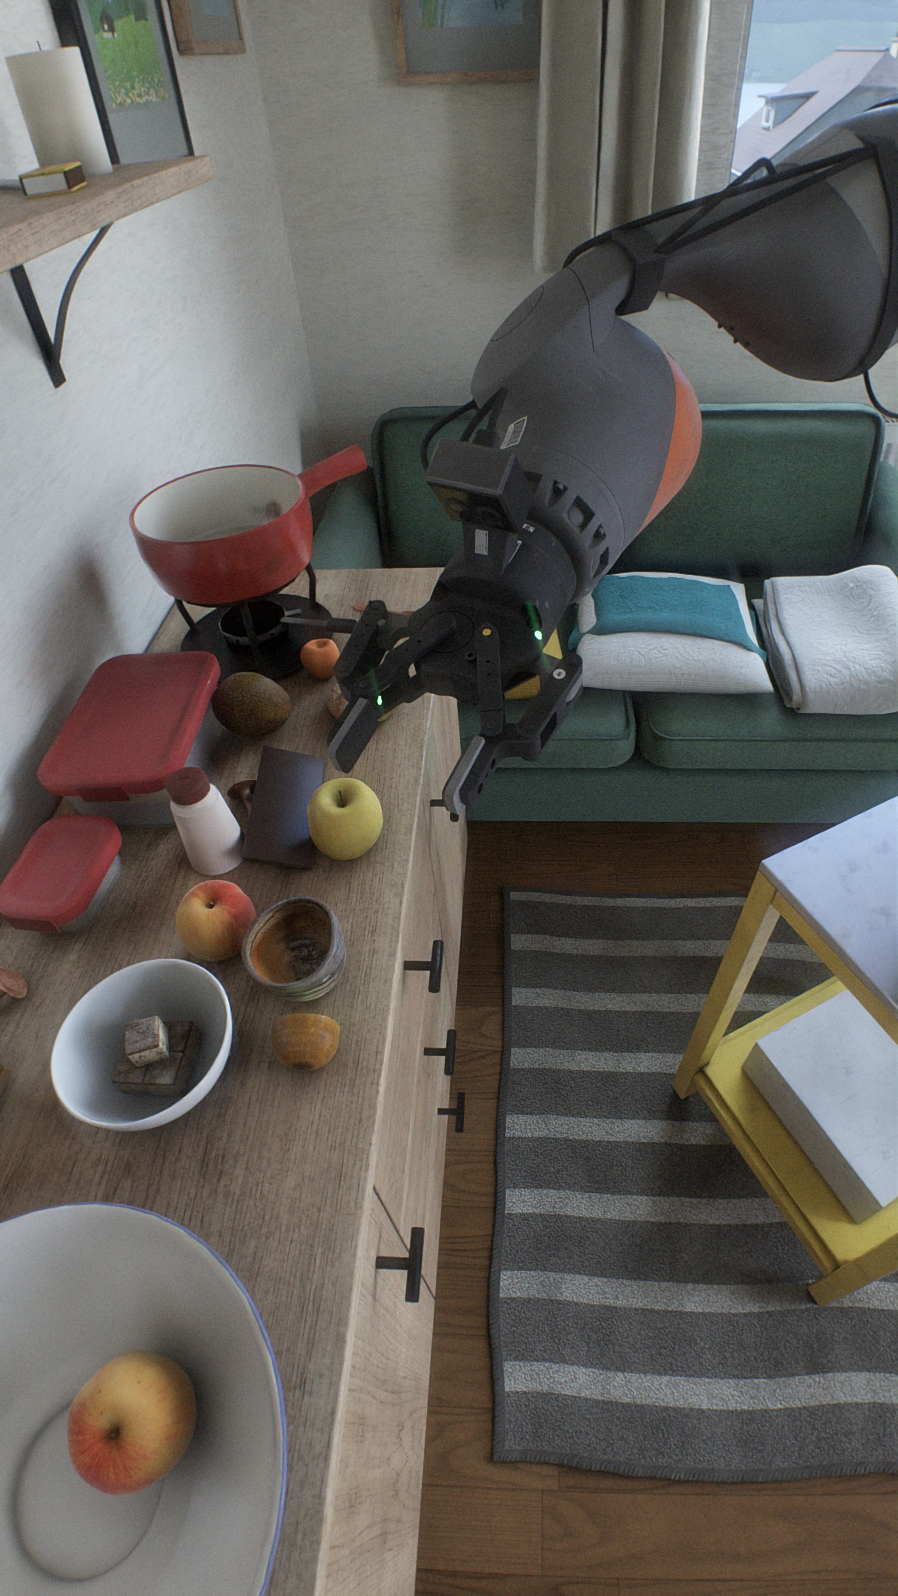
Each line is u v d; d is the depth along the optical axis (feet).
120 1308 1.505
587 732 4.723
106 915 2.339
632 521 1.487
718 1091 3.987
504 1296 3.784
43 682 2.635
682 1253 3.878
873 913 2.625
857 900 2.665
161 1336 1.482
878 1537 3.056
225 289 4.138
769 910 2.900
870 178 1.255
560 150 4.527
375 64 4.423
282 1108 1.905
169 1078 1.827
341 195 4.980
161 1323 1.487
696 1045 3.917
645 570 5.810
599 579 1.489
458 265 5.288
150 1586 1.230
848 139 1.275
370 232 5.147
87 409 2.845
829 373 1.515
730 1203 4.037
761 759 4.702
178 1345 1.467
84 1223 1.484
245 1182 1.783
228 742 2.874
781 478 5.233
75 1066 1.850
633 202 4.655
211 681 2.711
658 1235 3.953
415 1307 2.729
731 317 1.465
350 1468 1.648
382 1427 2.051
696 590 5.008
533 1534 3.145
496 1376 3.542
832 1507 3.145
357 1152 1.824
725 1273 3.806
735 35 4.280
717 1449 3.307
